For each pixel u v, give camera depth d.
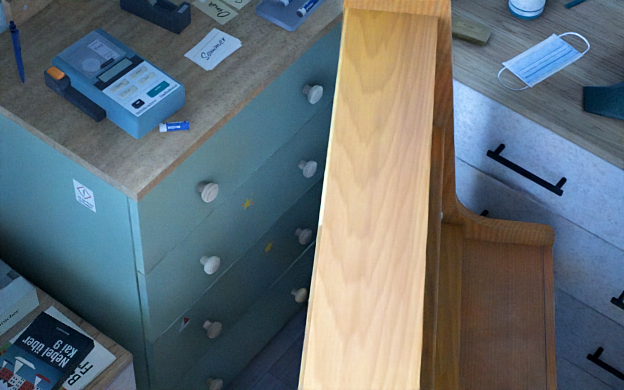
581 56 2.194
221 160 2.076
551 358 2.043
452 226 2.173
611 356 2.406
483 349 2.053
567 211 2.216
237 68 2.062
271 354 2.845
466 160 2.305
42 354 2.186
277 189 2.345
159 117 1.957
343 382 1.396
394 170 1.603
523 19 2.255
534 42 2.216
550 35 2.230
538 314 2.102
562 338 2.470
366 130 1.646
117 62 1.988
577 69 2.176
